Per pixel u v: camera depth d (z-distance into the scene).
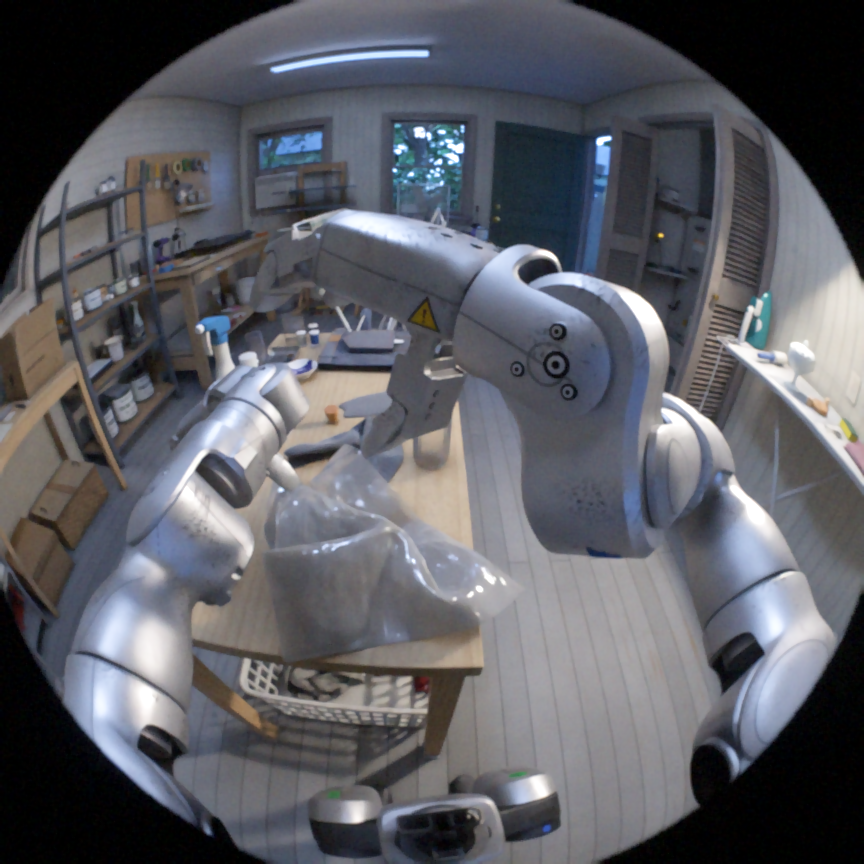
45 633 0.847
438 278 0.136
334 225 0.147
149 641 0.121
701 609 0.158
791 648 0.090
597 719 0.947
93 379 1.581
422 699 1.029
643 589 1.352
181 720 0.110
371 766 0.841
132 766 0.056
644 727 0.892
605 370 0.107
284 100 2.819
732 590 0.140
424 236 0.137
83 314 1.507
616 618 1.256
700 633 1.153
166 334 2.623
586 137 3.055
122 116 1.118
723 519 0.174
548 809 0.306
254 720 0.761
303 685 0.985
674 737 0.831
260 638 0.415
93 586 1.163
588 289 0.108
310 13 0.920
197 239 2.830
